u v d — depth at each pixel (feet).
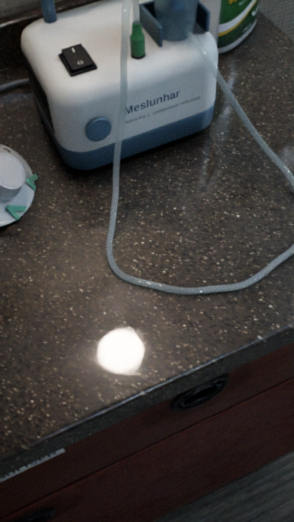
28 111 1.924
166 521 3.659
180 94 1.588
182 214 1.586
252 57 2.032
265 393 1.974
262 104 1.864
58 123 1.546
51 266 1.501
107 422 1.301
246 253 1.486
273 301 1.388
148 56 1.507
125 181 1.683
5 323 1.399
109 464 1.853
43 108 1.658
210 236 1.529
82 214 1.611
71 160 1.655
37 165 1.752
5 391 1.286
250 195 1.614
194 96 1.618
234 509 3.678
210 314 1.377
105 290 1.441
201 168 1.696
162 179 1.678
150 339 1.344
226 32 1.967
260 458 3.188
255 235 1.521
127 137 1.630
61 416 1.240
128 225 1.573
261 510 3.665
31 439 1.213
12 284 1.472
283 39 2.089
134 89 1.502
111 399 1.257
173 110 1.625
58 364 1.319
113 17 1.639
